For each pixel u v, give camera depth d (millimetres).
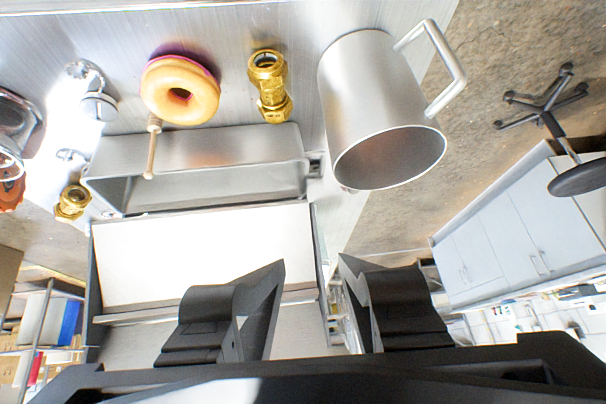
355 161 431
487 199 2771
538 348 77
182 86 381
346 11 363
